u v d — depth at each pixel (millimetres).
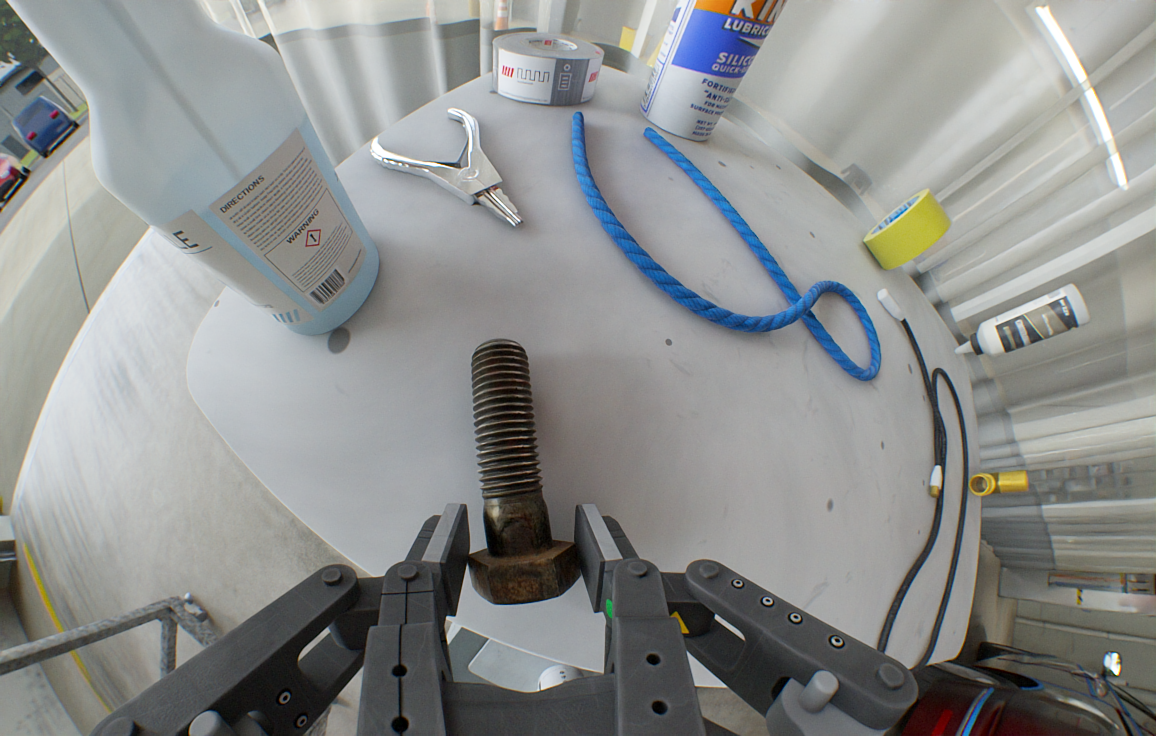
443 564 62
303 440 102
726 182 215
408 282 135
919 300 271
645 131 209
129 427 455
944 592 130
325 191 75
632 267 161
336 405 111
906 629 114
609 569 70
